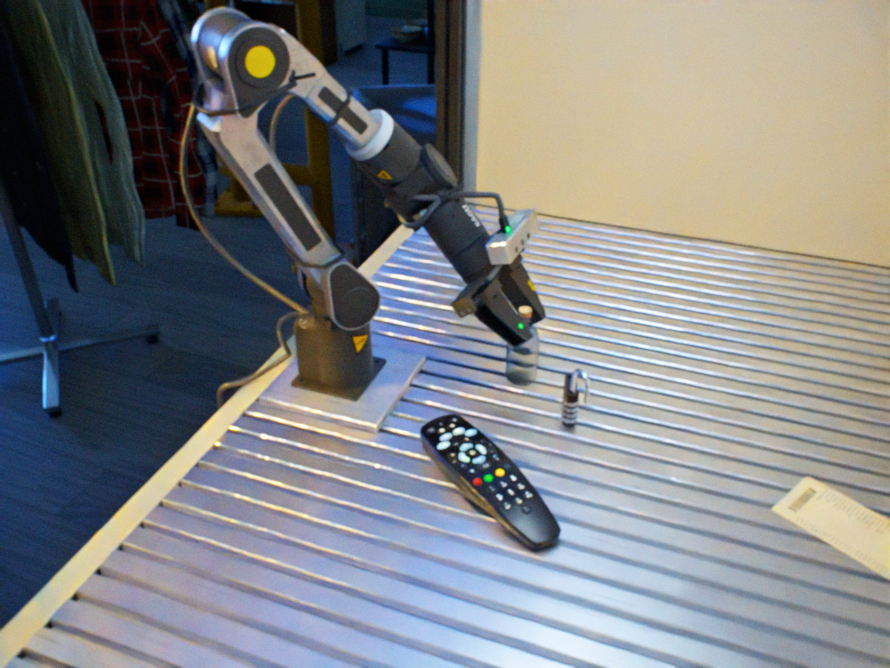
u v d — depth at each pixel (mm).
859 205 1211
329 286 839
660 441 891
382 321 1106
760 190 1252
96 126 1815
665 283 1195
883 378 990
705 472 853
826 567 746
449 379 995
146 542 757
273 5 5736
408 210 887
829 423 914
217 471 851
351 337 903
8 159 1949
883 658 658
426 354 1030
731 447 878
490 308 884
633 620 696
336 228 3359
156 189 2101
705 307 1135
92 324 2700
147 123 1999
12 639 669
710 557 749
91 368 2481
